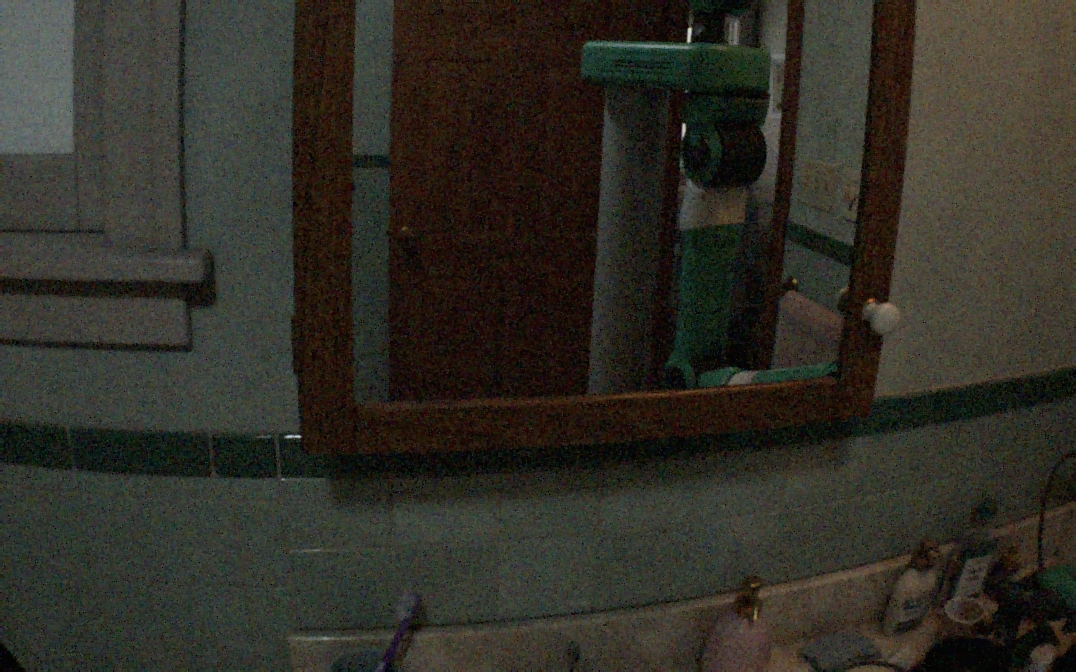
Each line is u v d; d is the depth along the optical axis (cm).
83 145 71.8
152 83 65.5
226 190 70.2
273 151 70.5
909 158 84.5
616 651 86.0
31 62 70.4
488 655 82.5
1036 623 86.4
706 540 87.0
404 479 78.0
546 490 81.5
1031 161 88.9
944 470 93.7
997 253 90.0
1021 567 101.1
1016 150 88.0
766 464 86.8
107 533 72.4
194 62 67.6
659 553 86.0
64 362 69.4
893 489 92.3
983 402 92.5
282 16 68.5
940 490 94.2
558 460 80.6
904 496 92.8
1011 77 86.0
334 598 78.8
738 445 84.9
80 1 69.2
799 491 88.6
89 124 71.6
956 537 97.0
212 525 74.6
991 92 85.7
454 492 79.3
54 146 72.5
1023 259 91.2
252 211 71.0
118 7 64.0
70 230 72.9
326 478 76.3
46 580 71.6
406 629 75.0
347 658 75.9
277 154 70.6
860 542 92.7
